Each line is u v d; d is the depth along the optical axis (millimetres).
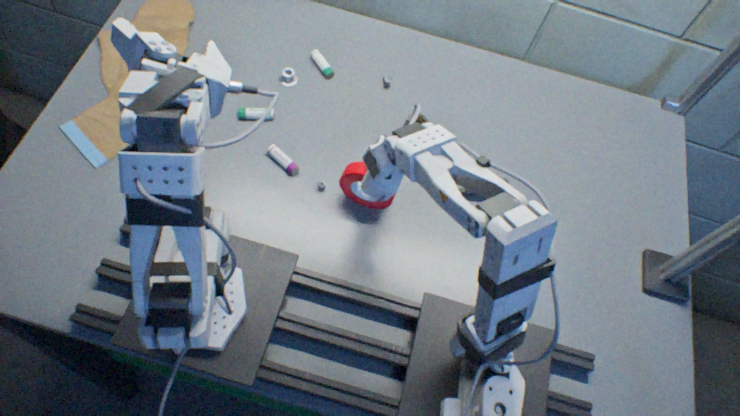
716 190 1117
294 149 759
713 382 1451
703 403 1420
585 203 774
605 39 900
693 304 1517
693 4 806
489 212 441
